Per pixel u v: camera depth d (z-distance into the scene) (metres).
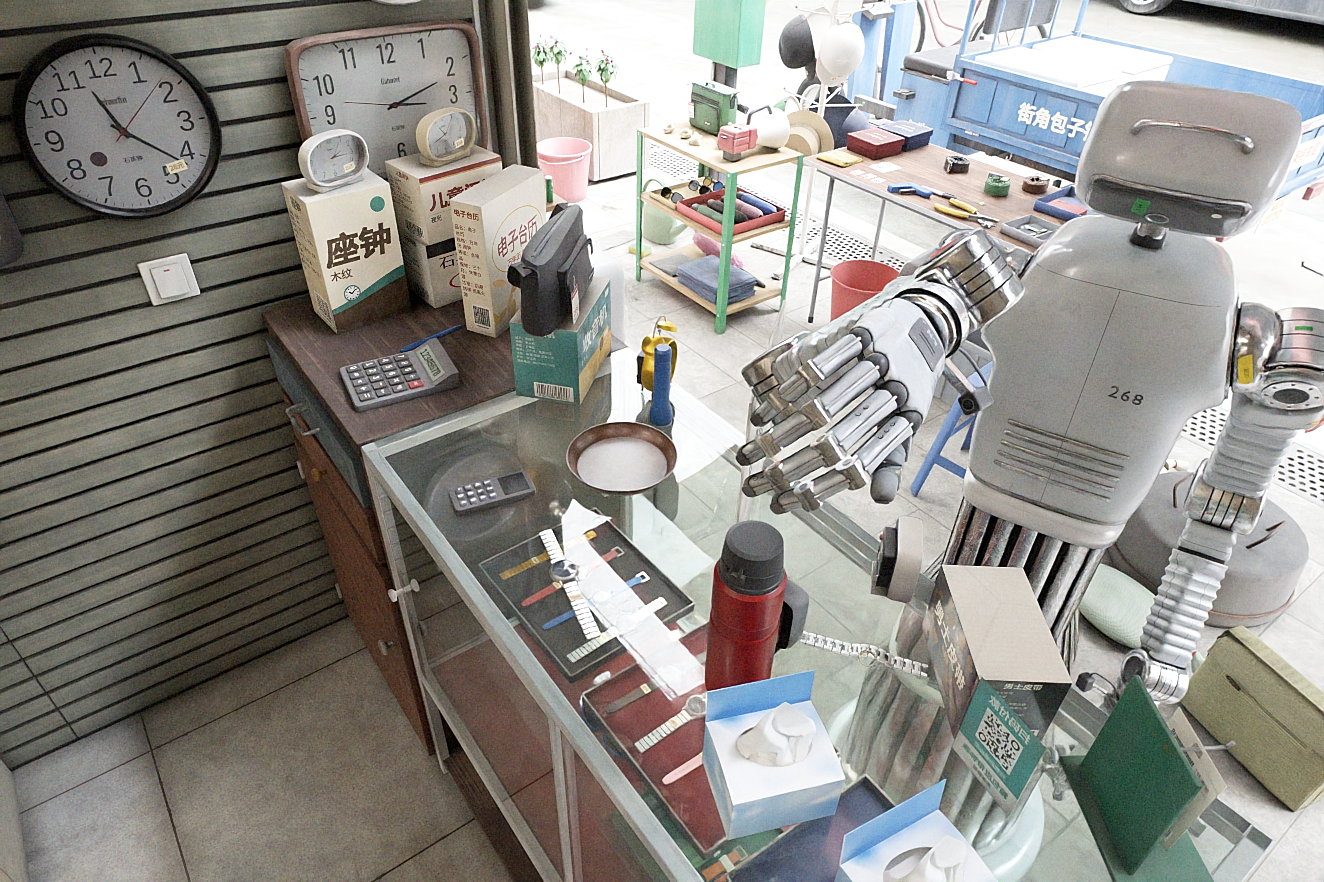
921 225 4.539
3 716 1.860
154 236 1.559
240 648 2.155
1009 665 0.912
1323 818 1.922
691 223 3.469
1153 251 0.968
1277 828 1.901
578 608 1.108
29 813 1.873
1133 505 1.109
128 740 2.020
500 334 1.666
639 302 3.797
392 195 1.680
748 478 0.577
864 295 3.341
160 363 1.673
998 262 0.680
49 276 1.484
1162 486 2.525
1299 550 2.319
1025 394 1.086
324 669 2.193
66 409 1.613
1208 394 0.971
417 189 1.595
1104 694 1.287
